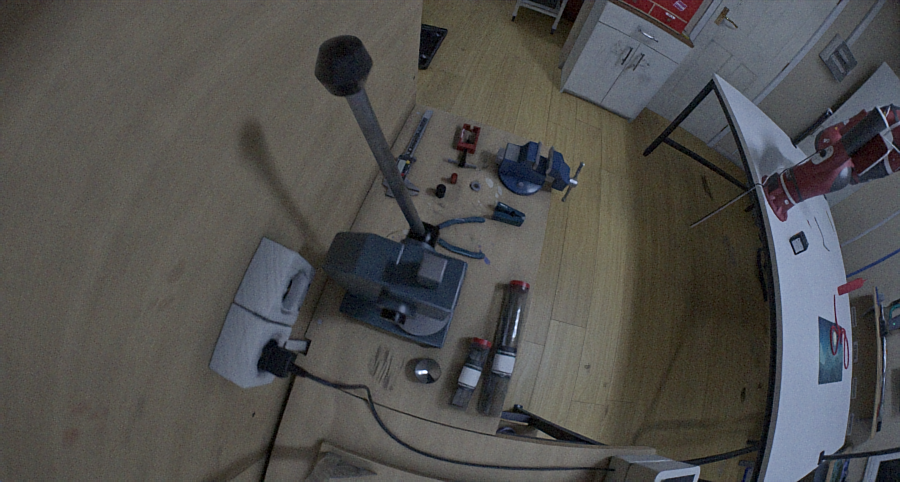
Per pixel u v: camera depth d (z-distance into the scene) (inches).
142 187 4.28
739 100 40.82
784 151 38.26
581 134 68.81
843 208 38.93
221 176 6.97
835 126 18.66
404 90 21.46
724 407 42.94
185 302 6.37
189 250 6.30
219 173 6.85
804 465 11.39
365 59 5.24
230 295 8.69
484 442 15.45
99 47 2.10
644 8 45.47
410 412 15.81
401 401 16.04
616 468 13.94
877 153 9.78
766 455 13.94
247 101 6.98
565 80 71.08
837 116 34.39
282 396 14.98
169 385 5.59
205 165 6.20
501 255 20.99
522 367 44.77
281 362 9.20
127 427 3.51
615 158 67.31
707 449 38.40
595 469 14.34
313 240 14.92
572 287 51.80
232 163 7.29
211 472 7.30
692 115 73.61
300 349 15.95
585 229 57.37
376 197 21.57
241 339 8.36
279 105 8.55
